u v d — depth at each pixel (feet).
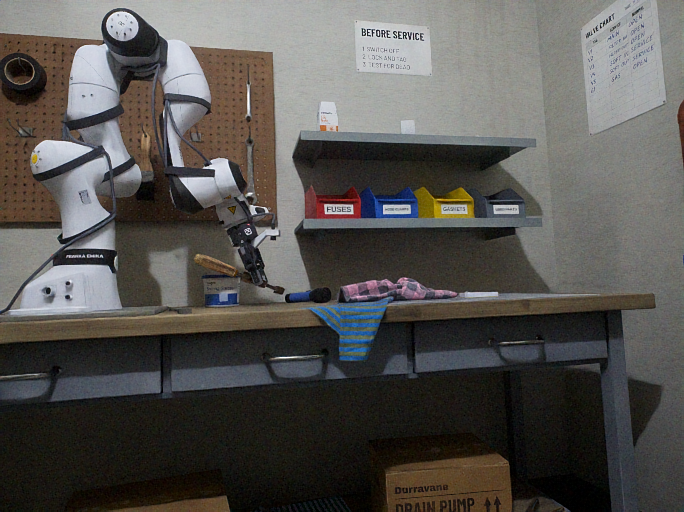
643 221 4.625
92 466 4.617
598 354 3.813
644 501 4.673
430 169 5.678
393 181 5.563
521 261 5.820
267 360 3.177
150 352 3.105
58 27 4.933
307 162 5.363
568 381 5.733
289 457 5.018
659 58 4.408
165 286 4.916
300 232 5.118
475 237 5.719
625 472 3.772
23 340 2.793
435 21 5.881
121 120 4.903
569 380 5.715
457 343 3.566
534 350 3.696
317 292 4.380
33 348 2.963
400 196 5.269
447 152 5.315
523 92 6.055
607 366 3.884
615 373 3.837
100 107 3.514
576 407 5.603
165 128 3.600
